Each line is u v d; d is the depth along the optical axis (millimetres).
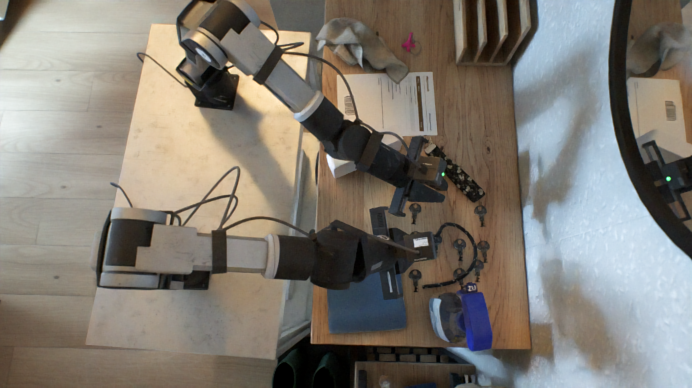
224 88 949
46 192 1791
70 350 1642
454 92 940
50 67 1927
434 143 912
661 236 475
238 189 952
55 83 1908
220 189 952
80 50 1946
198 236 522
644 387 497
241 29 618
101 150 1831
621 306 544
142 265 491
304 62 1023
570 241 677
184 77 862
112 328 885
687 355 434
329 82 949
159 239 502
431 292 840
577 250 655
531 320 821
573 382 659
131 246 498
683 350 439
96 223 1757
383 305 821
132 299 898
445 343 818
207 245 524
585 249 632
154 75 1020
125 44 1950
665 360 464
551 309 738
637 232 515
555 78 741
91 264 547
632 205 526
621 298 544
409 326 826
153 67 1025
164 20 1977
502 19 851
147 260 493
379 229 710
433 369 1189
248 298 896
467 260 854
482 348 584
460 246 859
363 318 808
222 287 902
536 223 808
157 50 1036
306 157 1644
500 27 863
